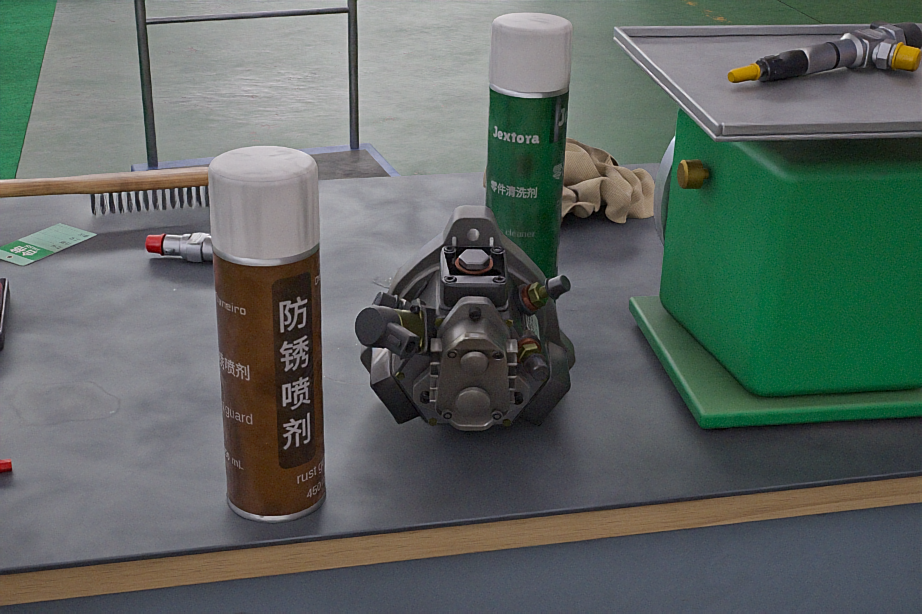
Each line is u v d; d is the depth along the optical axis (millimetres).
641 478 892
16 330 1065
